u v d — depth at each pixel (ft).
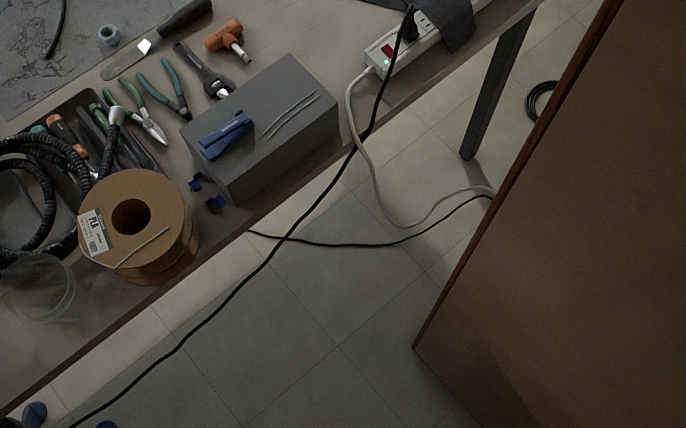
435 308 3.727
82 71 3.268
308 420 5.019
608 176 1.541
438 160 5.823
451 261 5.485
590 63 1.336
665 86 1.212
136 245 2.633
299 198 5.685
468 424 5.014
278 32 3.361
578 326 2.255
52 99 3.212
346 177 5.759
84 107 3.190
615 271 1.804
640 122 1.330
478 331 3.315
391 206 5.662
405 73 3.276
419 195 5.700
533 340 2.727
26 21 3.376
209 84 3.213
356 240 5.548
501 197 2.082
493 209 2.192
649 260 1.633
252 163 2.796
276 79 2.948
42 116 3.096
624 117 1.360
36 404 5.040
